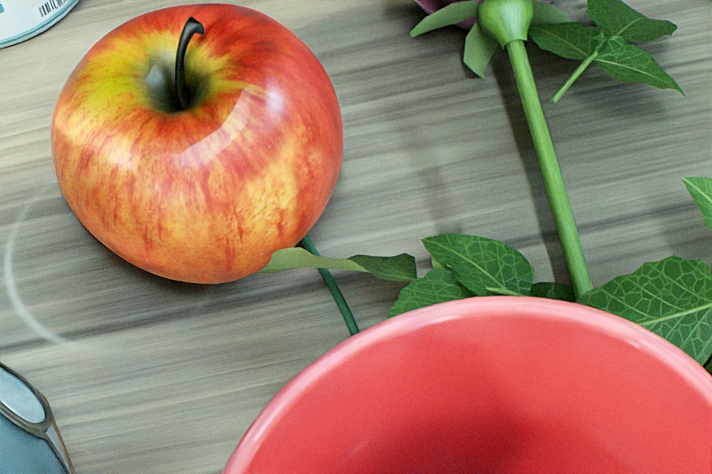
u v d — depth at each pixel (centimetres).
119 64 32.1
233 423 34.0
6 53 41.4
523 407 25.6
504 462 27.6
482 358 24.5
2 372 34.8
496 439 26.9
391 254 35.0
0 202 39.0
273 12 39.5
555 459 26.7
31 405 34.4
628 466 25.0
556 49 32.8
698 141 33.9
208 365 34.9
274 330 34.9
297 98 30.9
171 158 30.9
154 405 34.8
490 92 36.3
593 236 33.6
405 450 27.1
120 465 34.3
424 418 26.2
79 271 37.2
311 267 35.4
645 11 36.2
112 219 32.4
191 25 31.0
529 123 32.7
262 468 23.9
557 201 31.7
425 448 27.3
